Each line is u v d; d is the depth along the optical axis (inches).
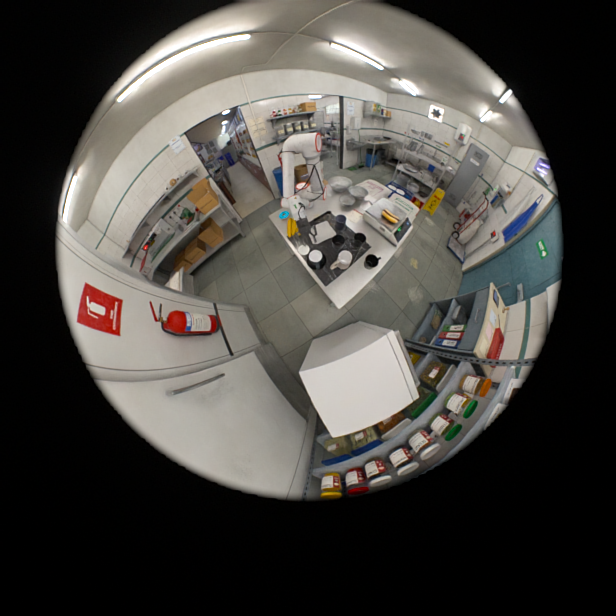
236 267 70.80
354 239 28.10
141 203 26.76
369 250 29.59
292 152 22.37
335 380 15.10
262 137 57.51
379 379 13.26
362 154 119.98
